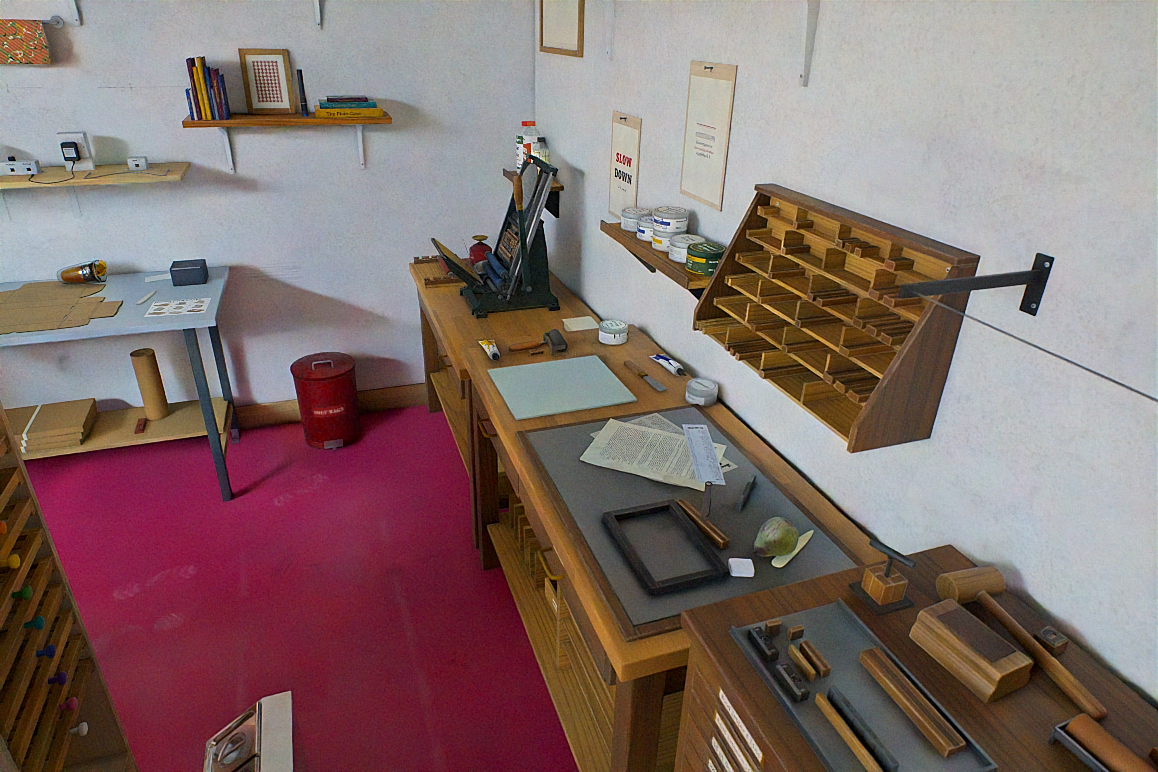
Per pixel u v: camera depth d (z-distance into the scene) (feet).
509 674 7.207
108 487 9.903
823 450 5.241
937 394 4.115
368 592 8.195
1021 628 3.423
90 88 8.913
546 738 6.573
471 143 10.677
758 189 5.308
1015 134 3.501
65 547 8.780
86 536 8.972
